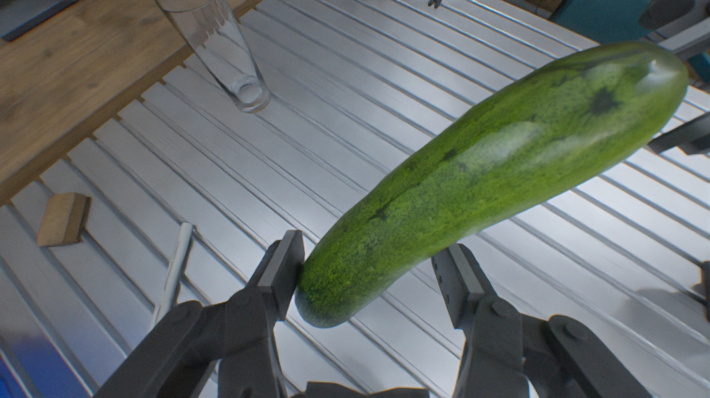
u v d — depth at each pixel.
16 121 0.369
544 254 0.284
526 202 0.071
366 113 0.355
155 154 0.337
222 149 0.335
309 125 0.348
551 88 0.065
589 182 0.316
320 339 0.255
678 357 0.247
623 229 0.294
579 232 0.293
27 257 0.284
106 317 0.262
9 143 0.355
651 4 0.102
